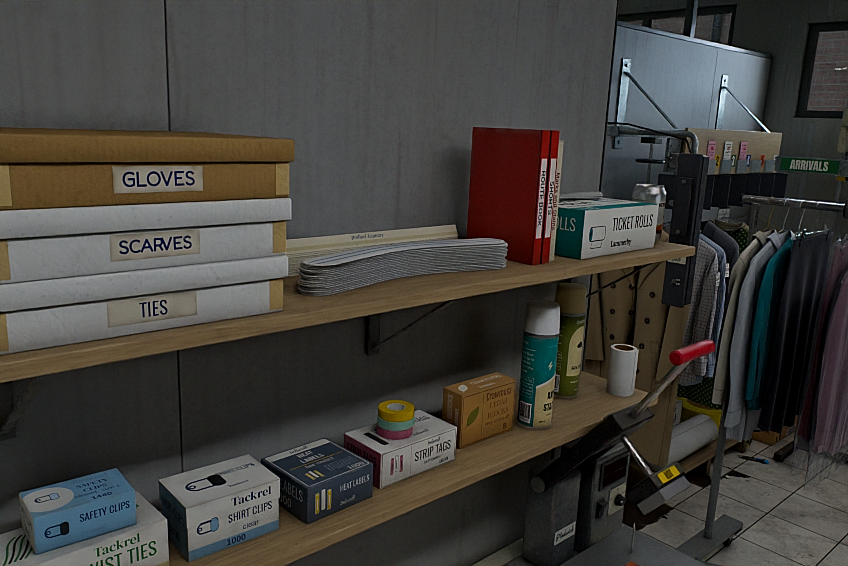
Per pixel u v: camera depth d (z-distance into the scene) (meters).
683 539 3.328
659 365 3.176
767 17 4.496
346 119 1.108
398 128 1.181
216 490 0.929
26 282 0.640
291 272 1.014
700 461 3.817
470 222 1.258
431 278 1.039
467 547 1.530
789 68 4.438
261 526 0.964
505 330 1.474
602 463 1.520
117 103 0.877
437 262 1.074
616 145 3.532
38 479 0.901
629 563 1.444
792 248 2.529
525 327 1.322
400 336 1.276
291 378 1.134
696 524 3.461
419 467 1.151
